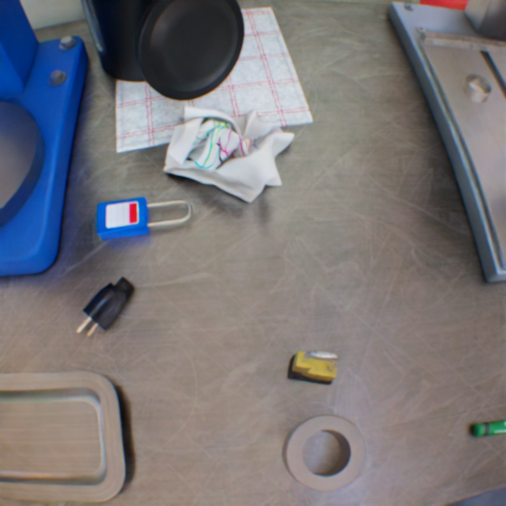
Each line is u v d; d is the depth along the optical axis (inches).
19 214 17.68
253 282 18.54
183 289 18.38
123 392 16.65
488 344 17.53
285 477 15.49
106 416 15.32
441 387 16.84
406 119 22.22
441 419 16.31
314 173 20.68
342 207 20.00
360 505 15.01
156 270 18.68
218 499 15.11
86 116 22.02
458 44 22.53
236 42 21.46
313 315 18.03
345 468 13.99
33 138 18.10
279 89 22.65
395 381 16.96
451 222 19.83
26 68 20.53
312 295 18.36
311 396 16.74
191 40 19.32
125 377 16.89
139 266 18.74
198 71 20.67
